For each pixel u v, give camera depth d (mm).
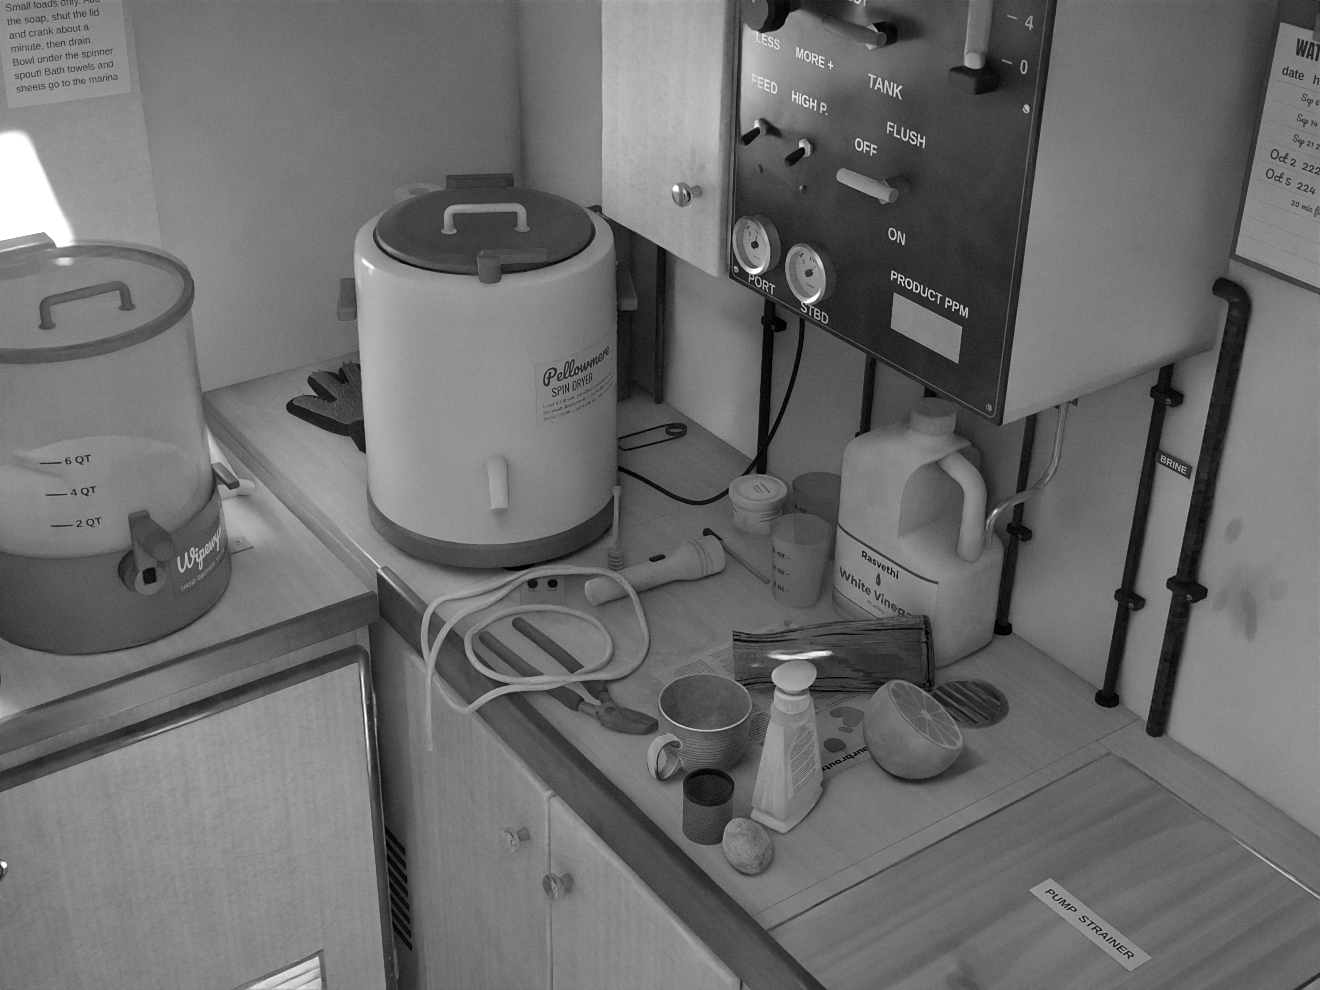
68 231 2163
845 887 1583
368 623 1983
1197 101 1430
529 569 1986
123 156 2163
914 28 1407
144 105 2183
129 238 2213
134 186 2188
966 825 1659
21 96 2059
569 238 1913
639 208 1793
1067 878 1598
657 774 1666
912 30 1409
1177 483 1680
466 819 1977
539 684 1799
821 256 1571
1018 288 1397
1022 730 1785
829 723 1787
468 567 2031
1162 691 1749
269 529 2096
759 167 1622
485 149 2503
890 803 1684
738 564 2047
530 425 1926
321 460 2242
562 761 1726
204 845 1990
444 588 1992
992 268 1410
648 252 2335
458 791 1973
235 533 2087
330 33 2288
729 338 2235
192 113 2224
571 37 2342
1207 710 1731
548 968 1903
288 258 2392
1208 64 1418
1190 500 1672
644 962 1696
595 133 2360
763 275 1669
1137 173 1424
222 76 2226
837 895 1579
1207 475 1623
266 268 2379
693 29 1631
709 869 1600
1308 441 1540
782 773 1610
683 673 1857
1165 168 1443
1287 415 1551
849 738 1766
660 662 1876
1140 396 1687
